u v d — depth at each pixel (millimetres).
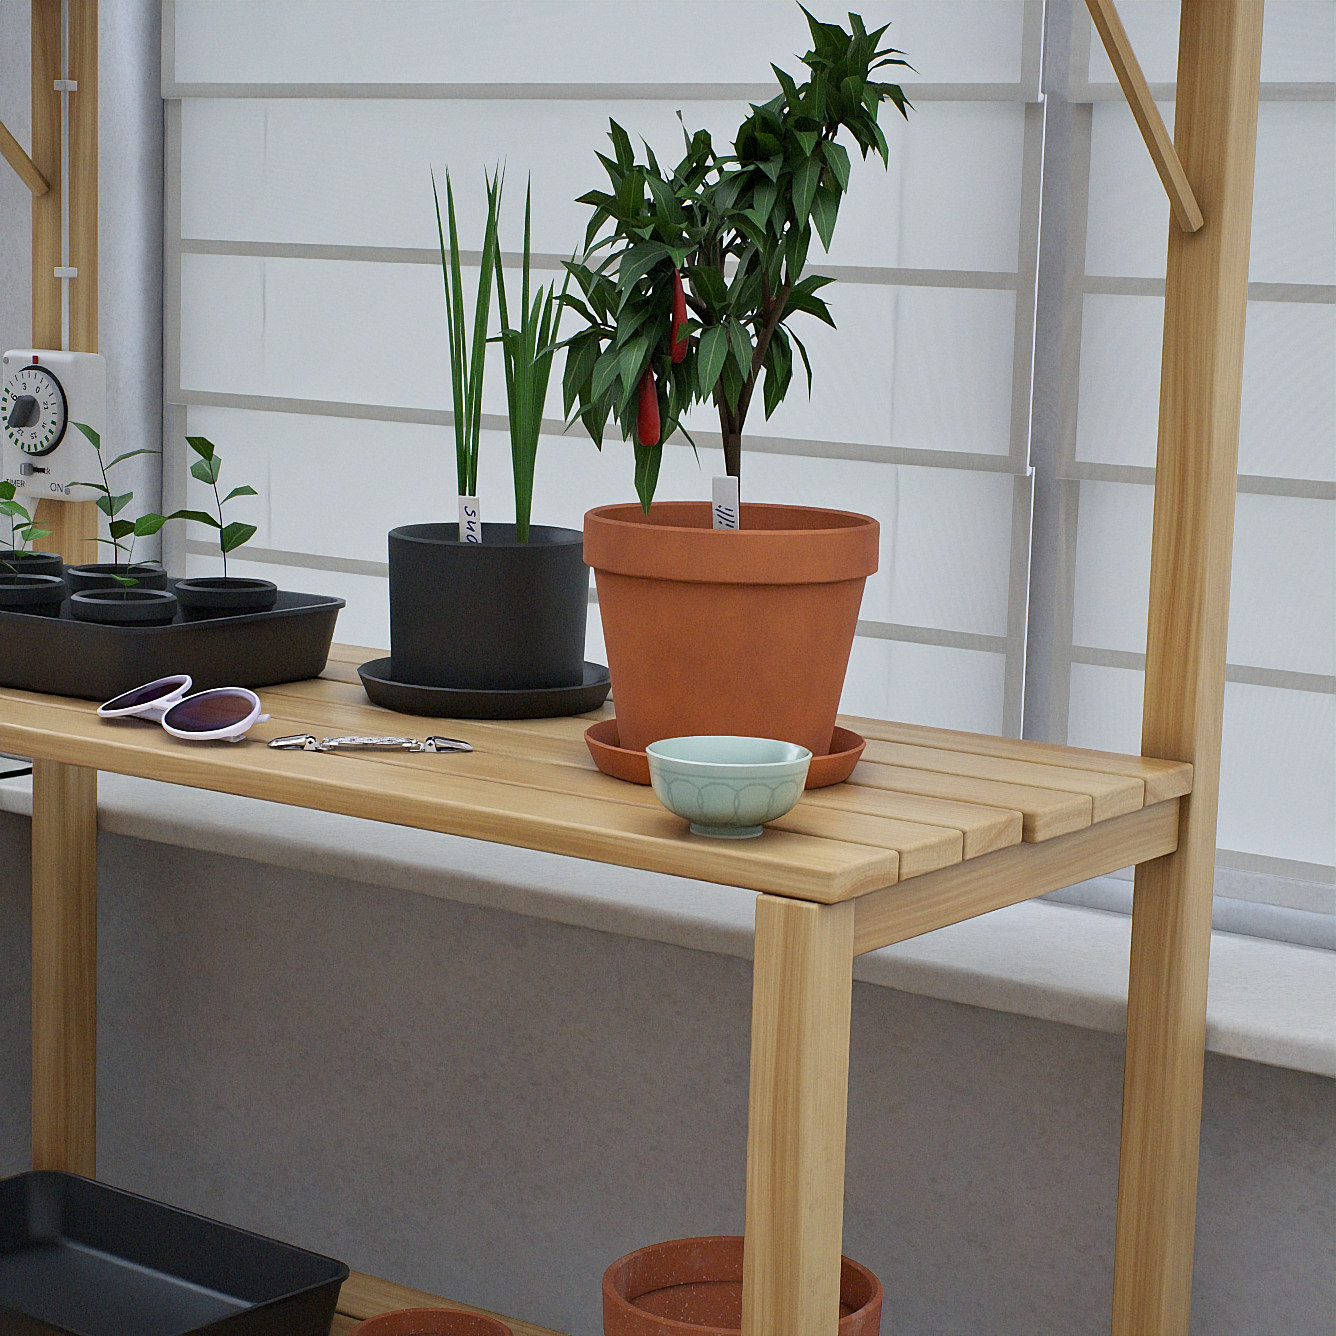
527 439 2091
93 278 2551
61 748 1945
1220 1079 2125
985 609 2343
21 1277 2395
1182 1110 2004
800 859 1629
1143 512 2256
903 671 2392
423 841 2508
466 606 2044
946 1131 2262
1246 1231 2126
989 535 2334
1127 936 2247
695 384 1746
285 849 2505
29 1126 2831
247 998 2674
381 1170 2601
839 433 2394
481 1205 2538
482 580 2040
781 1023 1633
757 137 1743
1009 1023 2221
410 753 1909
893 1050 2283
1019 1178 2229
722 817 1659
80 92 2517
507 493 2607
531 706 2044
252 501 2783
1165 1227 2009
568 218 2528
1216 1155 2133
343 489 2717
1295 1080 2092
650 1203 2433
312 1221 2655
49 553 2338
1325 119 2133
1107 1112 2181
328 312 2694
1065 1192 2208
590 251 1754
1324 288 2145
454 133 2590
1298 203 2151
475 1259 2548
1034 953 2186
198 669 2084
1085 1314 2208
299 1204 2662
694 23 2424
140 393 2842
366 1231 2618
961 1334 2273
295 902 2628
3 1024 2791
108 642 2043
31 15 2515
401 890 2437
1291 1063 1994
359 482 2705
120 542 2843
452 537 2160
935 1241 2278
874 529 1833
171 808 2613
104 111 2768
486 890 2382
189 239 2782
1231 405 1948
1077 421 2270
